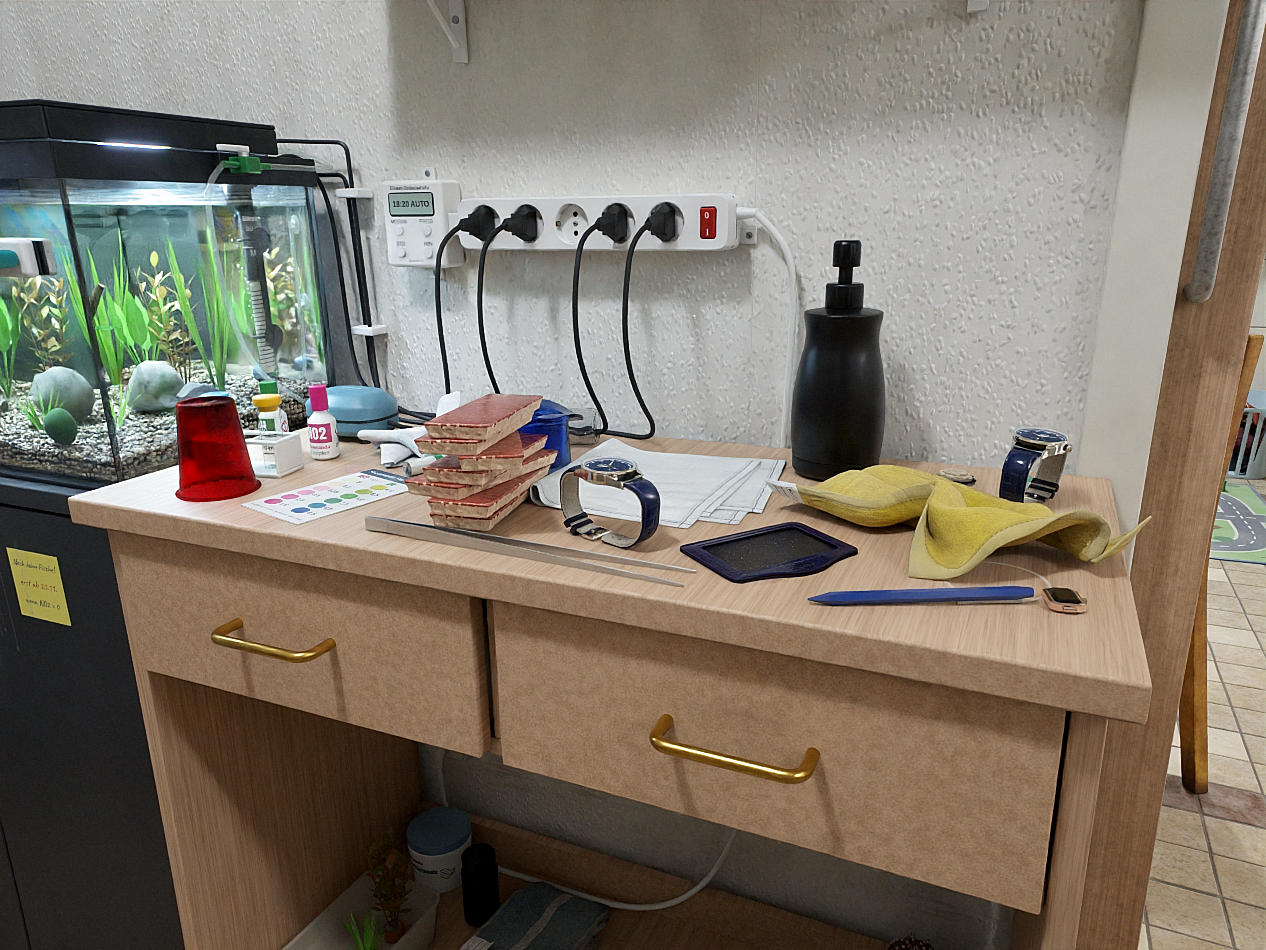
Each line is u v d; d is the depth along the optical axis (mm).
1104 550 590
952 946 1018
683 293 938
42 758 1023
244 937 1003
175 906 994
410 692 703
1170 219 738
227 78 1106
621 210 895
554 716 648
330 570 702
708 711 592
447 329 1074
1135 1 719
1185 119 716
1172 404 818
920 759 538
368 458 905
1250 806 1552
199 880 936
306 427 1041
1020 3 750
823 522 702
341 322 1137
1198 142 717
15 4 1215
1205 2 693
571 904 1112
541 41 928
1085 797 512
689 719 600
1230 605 2307
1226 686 1928
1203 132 714
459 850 1171
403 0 980
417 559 646
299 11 1038
